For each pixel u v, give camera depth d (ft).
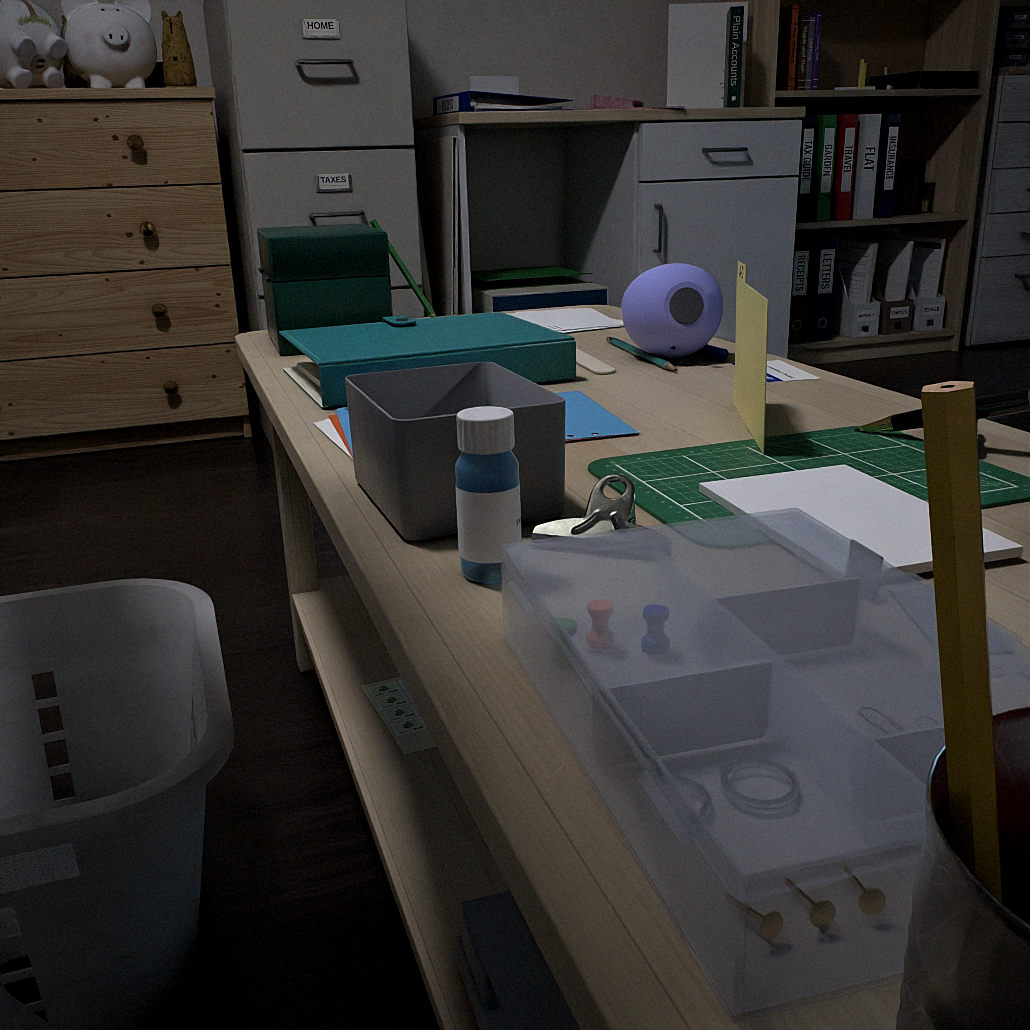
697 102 9.447
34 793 3.379
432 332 3.179
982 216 10.593
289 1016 2.690
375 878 3.194
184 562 5.747
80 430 7.779
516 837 1.035
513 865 1.029
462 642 1.450
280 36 6.882
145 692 3.407
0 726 3.312
